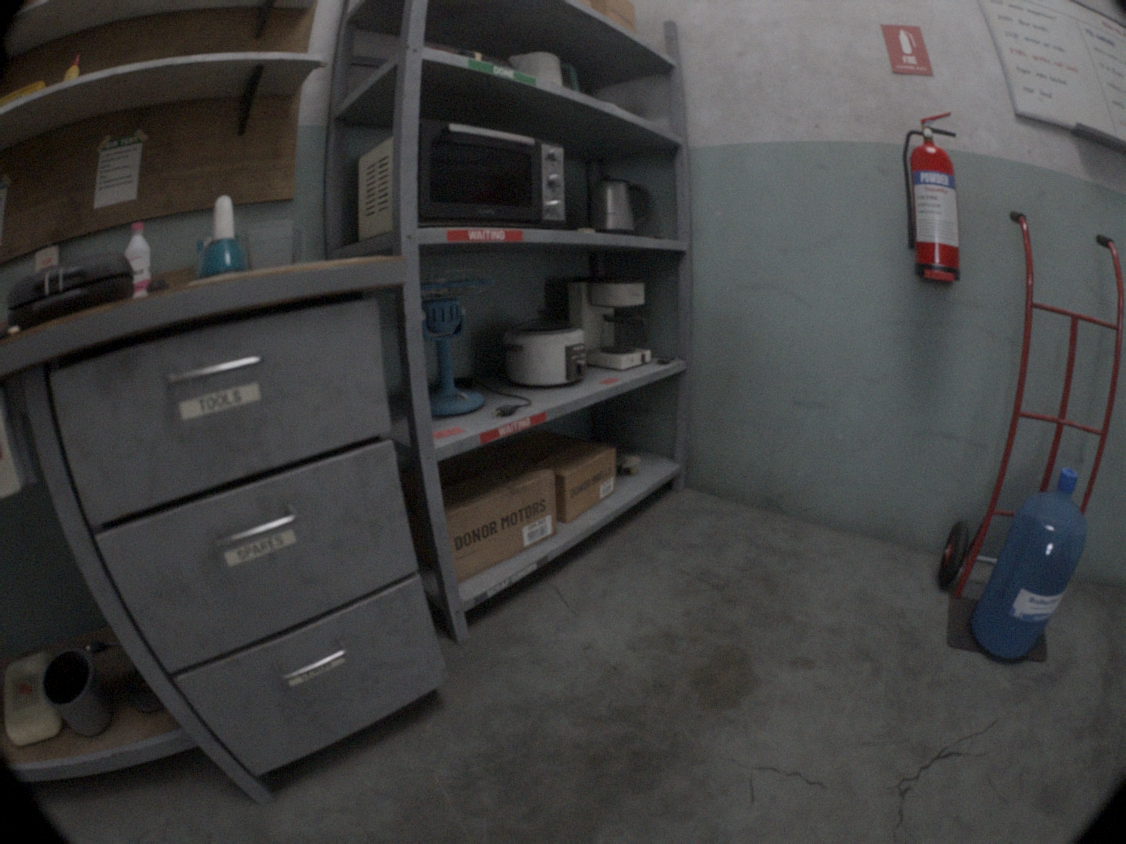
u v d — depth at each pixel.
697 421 1.701
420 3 0.621
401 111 0.684
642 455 1.837
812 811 0.460
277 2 0.636
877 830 0.355
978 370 0.964
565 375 1.288
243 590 0.457
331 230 0.983
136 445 0.339
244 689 0.443
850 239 1.171
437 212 0.853
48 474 0.234
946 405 1.061
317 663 0.514
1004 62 0.552
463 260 1.367
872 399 1.237
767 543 1.370
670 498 1.724
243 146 0.760
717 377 1.606
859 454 1.298
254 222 0.857
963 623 0.783
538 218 1.061
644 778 0.621
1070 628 0.527
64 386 0.251
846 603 1.020
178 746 0.383
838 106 1.049
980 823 0.221
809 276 1.297
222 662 0.421
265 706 0.467
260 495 0.478
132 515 0.439
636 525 1.549
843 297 1.236
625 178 1.652
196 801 0.347
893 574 1.087
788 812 0.476
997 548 0.952
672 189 1.538
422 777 0.607
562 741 0.723
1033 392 0.827
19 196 0.275
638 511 1.642
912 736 0.536
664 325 1.704
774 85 1.164
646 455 1.835
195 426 0.402
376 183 0.916
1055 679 0.419
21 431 0.200
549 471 1.247
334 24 0.821
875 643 0.845
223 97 0.668
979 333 0.941
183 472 0.392
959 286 0.958
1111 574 0.538
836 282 1.240
